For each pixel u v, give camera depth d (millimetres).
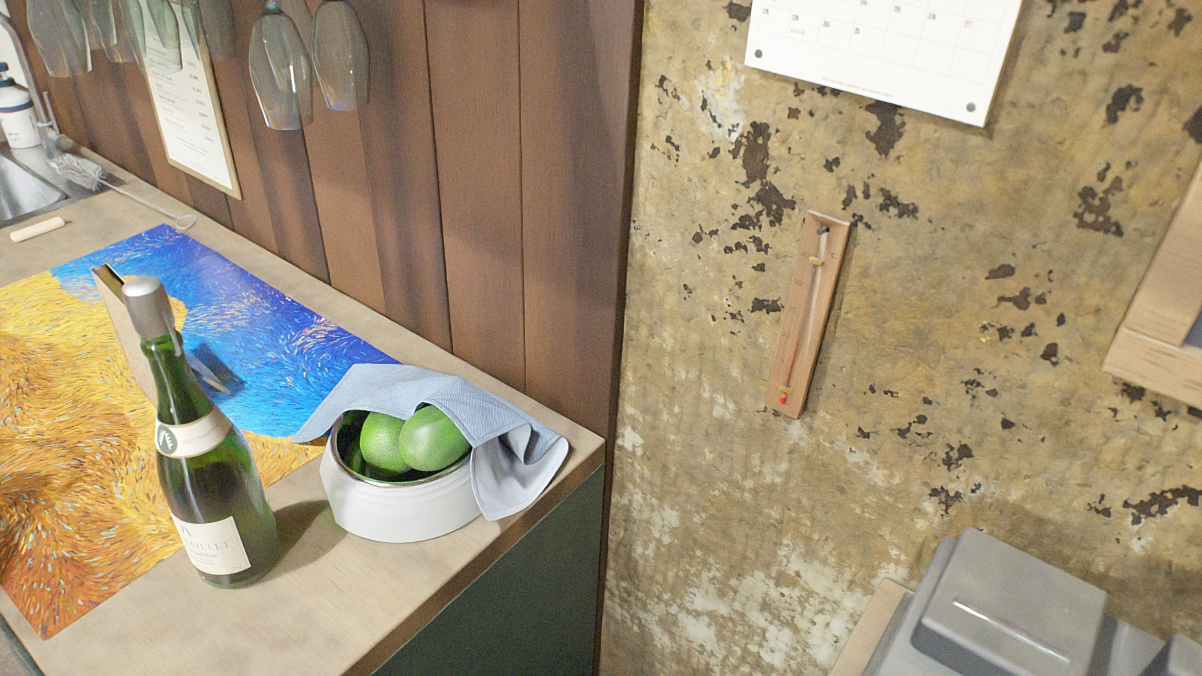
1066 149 543
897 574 825
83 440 942
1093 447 630
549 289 930
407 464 879
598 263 860
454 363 1099
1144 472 611
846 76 607
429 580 805
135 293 603
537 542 943
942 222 625
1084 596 541
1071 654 502
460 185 944
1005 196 585
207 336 1125
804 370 757
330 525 857
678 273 823
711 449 916
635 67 724
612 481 1062
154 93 1324
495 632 946
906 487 766
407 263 1090
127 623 744
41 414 975
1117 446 617
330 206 1149
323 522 860
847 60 600
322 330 1146
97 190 1491
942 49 554
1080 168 543
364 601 780
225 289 1227
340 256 1197
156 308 615
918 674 530
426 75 891
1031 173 565
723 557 989
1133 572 654
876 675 534
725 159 723
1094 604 535
